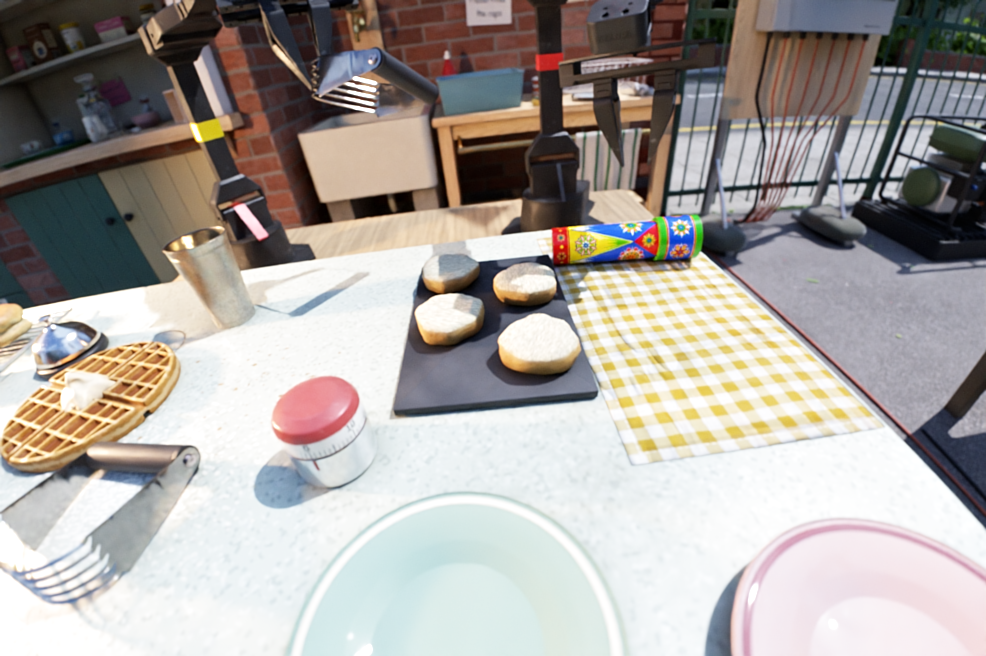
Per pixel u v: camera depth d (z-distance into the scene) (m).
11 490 0.308
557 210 0.754
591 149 1.605
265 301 0.523
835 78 1.774
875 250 1.996
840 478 0.249
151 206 1.600
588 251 0.484
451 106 1.564
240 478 0.300
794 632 0.180
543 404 0.330
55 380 0.403
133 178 1.523
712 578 0.214
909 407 1.190
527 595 0.213
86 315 0.561
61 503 0.284
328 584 0.215
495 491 0.272
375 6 1.703
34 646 0.210
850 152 3.495
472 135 1.626
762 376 0.328
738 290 0.432
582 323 0.411
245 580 0.238
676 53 1.912
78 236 1.640
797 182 2.401
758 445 0.276
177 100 1.414
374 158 1.607
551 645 0.192
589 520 0.249
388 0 1.714
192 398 0.381
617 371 0.350
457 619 0.207
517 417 0.322
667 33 1.855
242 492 0.290
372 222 1.004
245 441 0.330
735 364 0.342
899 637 0.173
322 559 0.245
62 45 1.626
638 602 0.209
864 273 1.828
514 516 0.238
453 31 1.810
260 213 0.793
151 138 1.371
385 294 0.501
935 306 1.578
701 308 0.412
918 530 0.216
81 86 1.748
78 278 1.762
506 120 1.599
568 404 0.327
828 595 0.192
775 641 0.176
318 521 0.266
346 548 0.231
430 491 0.277
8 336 0.478
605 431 0.302
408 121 1.530
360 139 1.557
